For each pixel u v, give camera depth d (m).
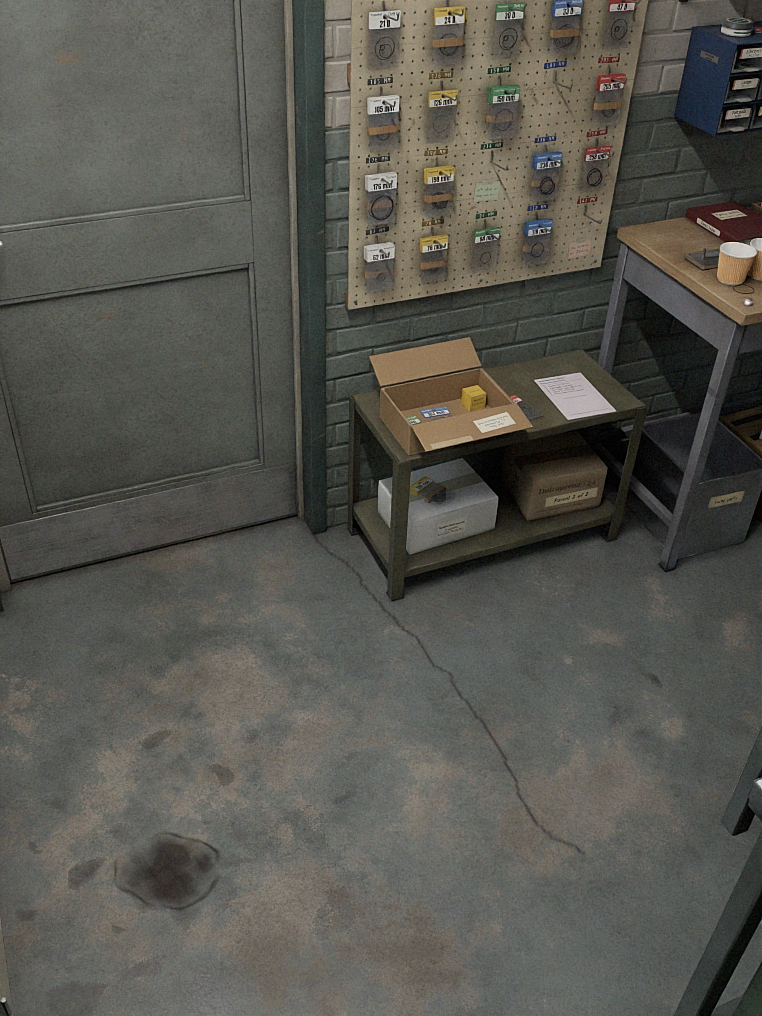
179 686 2.535
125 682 2.540
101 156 2.221
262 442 2.857
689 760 2.399
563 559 2.957
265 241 2.486
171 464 2.791
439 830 2.230
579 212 2.670
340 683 2.558
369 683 2.561
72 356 2.479
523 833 2.230
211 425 2.765
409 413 2.665
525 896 2.111
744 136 2.772
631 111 2.579
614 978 1.979
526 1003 1.935
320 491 2.919
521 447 2.968
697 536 2.937
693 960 2.012
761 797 1.327
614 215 2.757
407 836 2.216
